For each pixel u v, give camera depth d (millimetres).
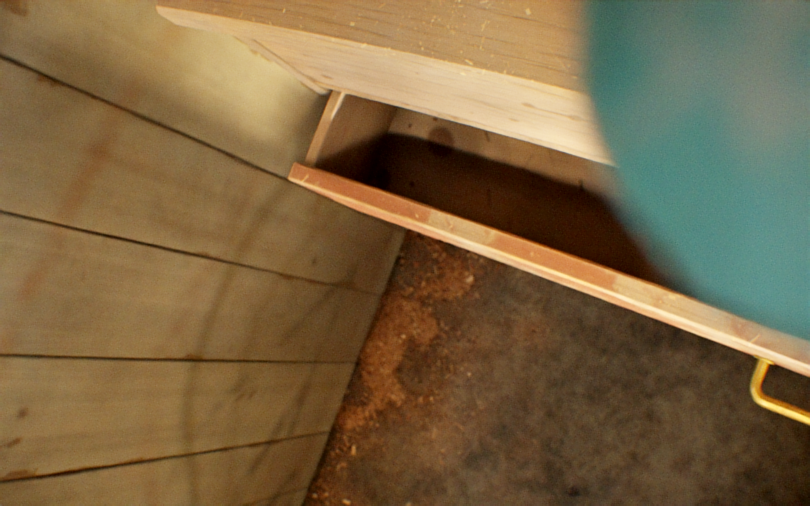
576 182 604
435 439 1223
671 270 559
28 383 653
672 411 1054
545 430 1140
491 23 337
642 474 1062
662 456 1052
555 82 319
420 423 1239
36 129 567
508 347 1186
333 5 381
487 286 1216
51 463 714
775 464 976
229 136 788
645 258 570
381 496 1255
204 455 968
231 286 892
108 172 655
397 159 685
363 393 1296
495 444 1174
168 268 778
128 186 683
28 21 523
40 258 619
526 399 1161
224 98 758
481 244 513
